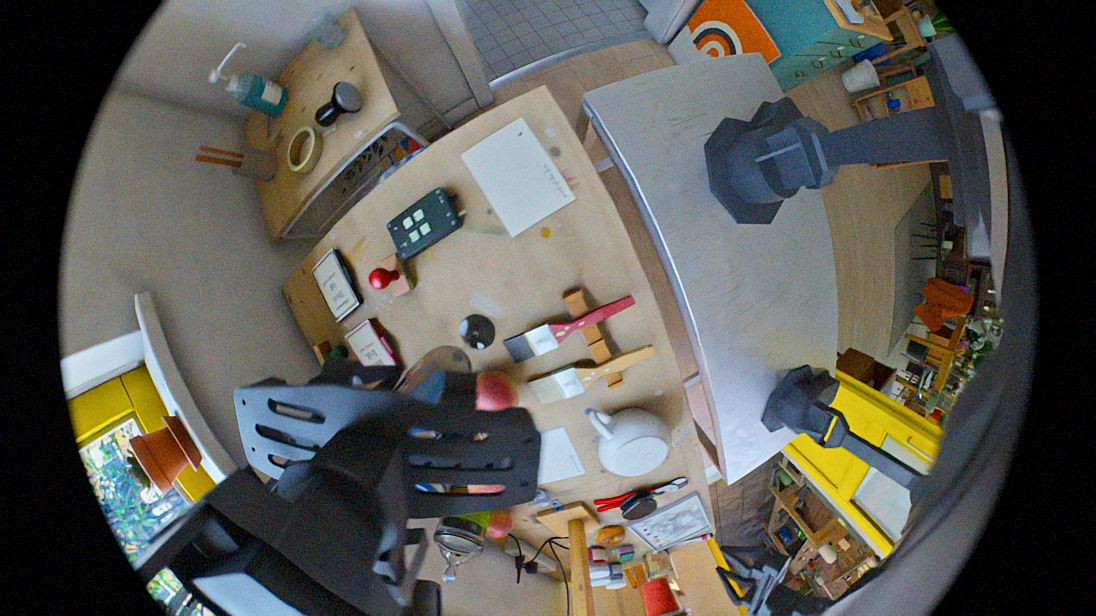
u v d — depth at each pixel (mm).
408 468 78
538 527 497
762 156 244
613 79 870
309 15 168
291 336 345
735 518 1761
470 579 385
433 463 94
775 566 135
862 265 1070
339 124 289
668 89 299
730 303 390
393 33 353
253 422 56
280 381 76
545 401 385
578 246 333
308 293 344
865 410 507
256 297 287
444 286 345
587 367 356
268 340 290
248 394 56
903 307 1164
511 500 91
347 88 239
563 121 290
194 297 160
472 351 370
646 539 524
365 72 265
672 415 406
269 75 219
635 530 503
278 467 58
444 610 270
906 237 969
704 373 449
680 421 410
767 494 1685
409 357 373
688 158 330
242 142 262
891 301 1149
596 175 309
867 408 497
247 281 272
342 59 249
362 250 329
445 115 832
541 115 287
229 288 231
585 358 374
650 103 308
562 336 342
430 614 50
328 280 323
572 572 333
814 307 394
